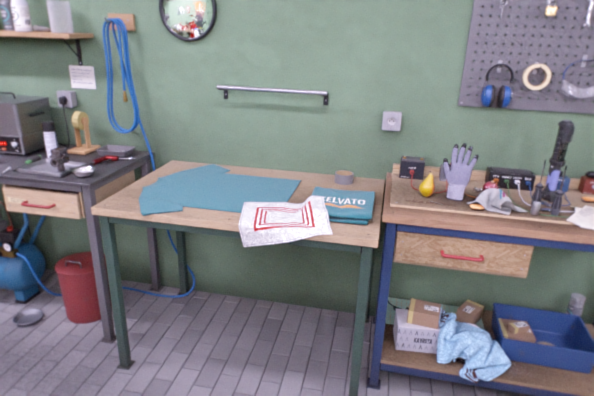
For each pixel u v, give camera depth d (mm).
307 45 2266
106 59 2385
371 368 2160
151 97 2530
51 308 2706
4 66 2648
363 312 1877
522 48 2066
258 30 2288
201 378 2213
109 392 2114
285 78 2344
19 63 2622
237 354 2380
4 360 2288
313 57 2280
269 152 2502
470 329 2199
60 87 2622
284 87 2361
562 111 2123
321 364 2330
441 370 2088
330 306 2767
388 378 2260
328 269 2681
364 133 2360
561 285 2430
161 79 2482
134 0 2362
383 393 2159
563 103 2111
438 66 2178
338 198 2036
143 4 2359
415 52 2177
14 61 2624
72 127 2697
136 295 2861
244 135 2497
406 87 2240
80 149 2559
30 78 2641
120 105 2585
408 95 2251
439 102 2234
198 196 2092
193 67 2422
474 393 2180
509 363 2096
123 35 2344
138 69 2488
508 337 2240
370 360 2369
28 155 2498
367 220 1857
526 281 2462
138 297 2841
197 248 2816
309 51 2274
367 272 1809
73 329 2540
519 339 2235
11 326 2539
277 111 2413
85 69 2547
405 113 2284
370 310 2720
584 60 1994
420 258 1915
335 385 2197
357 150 2399
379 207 2044
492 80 2137
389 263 1952
